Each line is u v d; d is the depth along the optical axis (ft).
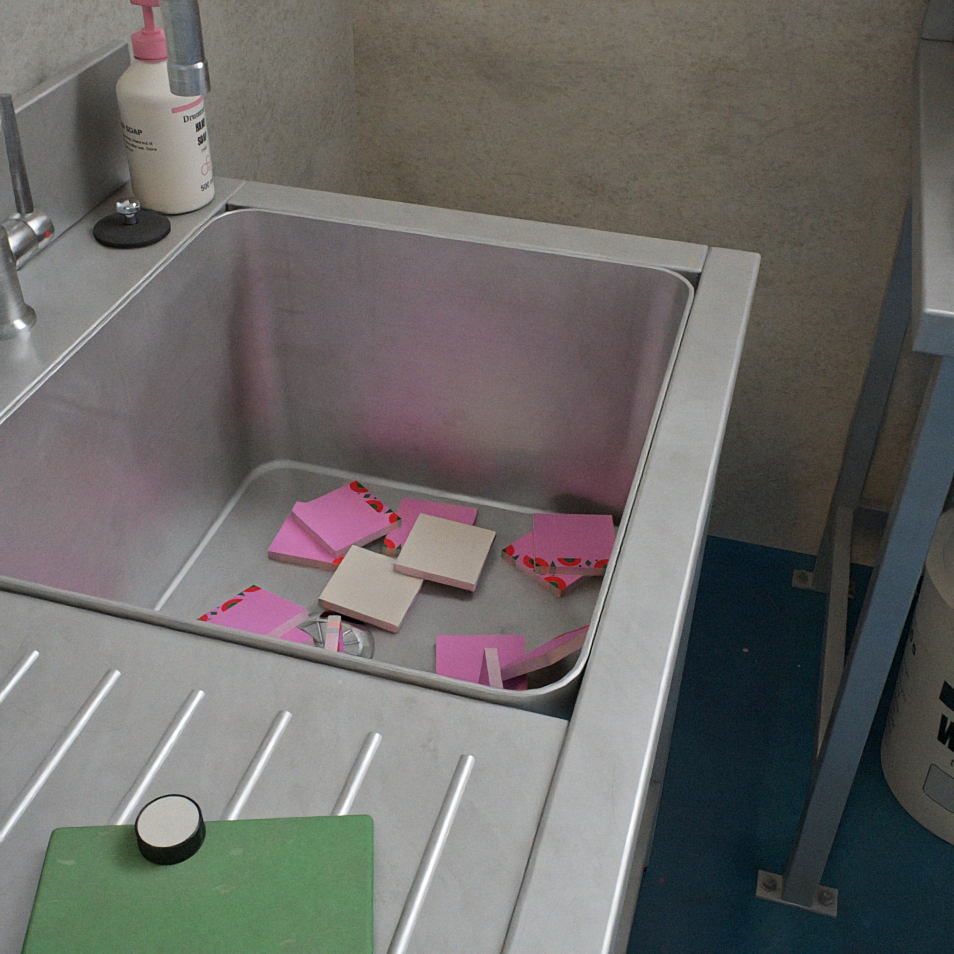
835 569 5.621
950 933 4.801
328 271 3.627
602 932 1.727
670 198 5.609
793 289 5.703
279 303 3.744
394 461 3.969
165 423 3.436
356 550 3.665
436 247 3.478
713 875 4.997
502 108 5.581
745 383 6.077
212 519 3.829
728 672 5.897
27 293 3.157
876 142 5.193
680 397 2.812
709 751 5.509
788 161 5.350
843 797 4.423
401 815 1.912
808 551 6.585
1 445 2.719
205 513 3.774
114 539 3.262
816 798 4.467
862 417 5.671
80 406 3.003
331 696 2.107
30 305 3.108
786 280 5.686
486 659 3.054
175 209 3.511
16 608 2.269
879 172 5.265
